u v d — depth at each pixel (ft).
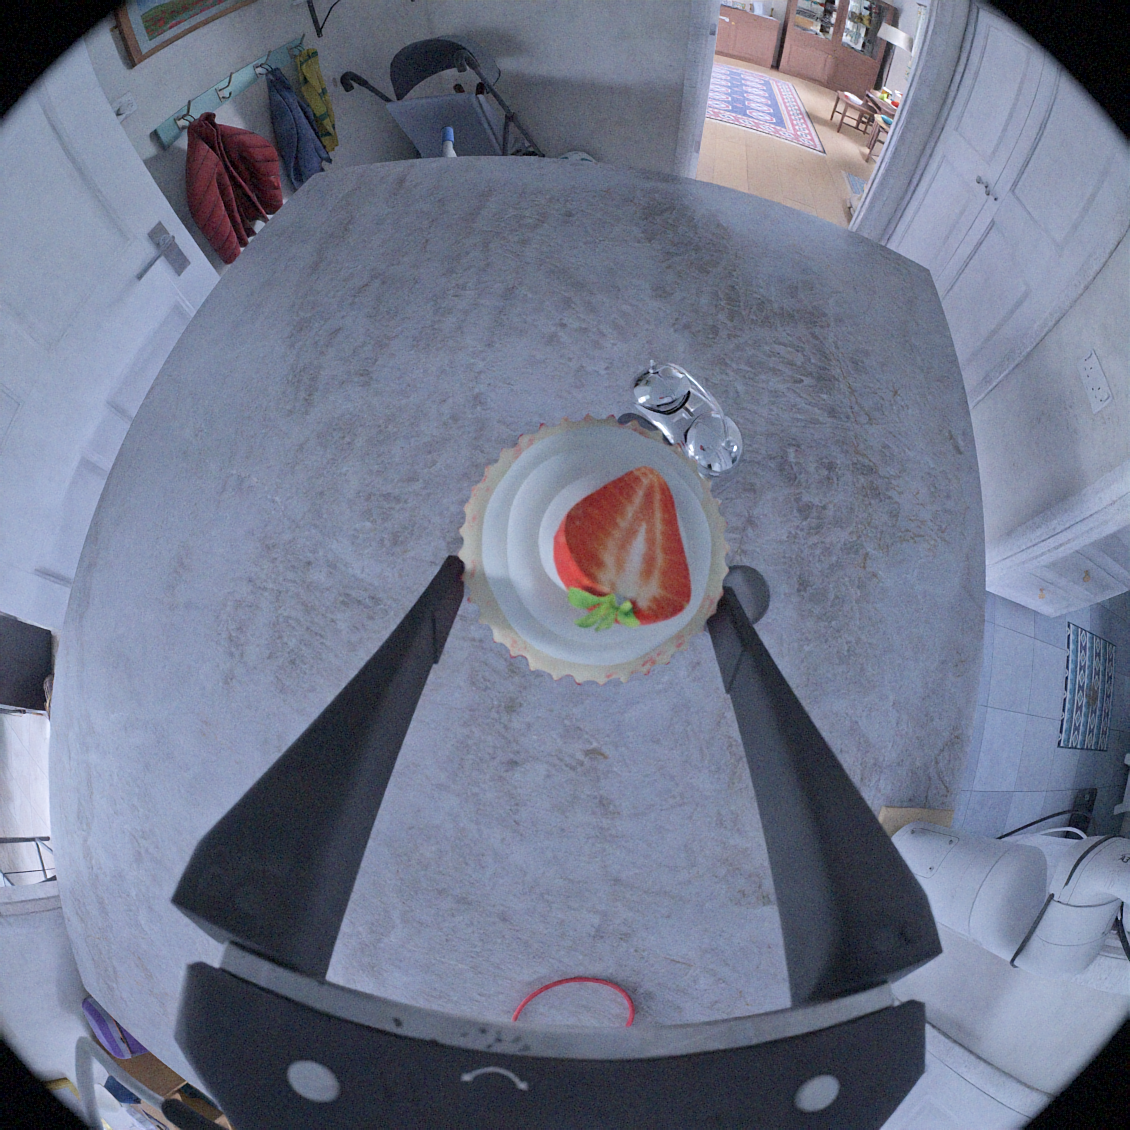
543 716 1.481
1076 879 0.378
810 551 1.570
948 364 1.771
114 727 1.495
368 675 0.290
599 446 0.361
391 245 2.029
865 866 0.184
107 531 1.729
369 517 1.659
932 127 2.688
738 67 8.605
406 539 1.633
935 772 1.349
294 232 2.158
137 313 2.021
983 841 0.870
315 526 1.662
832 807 0.221
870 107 6.060
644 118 4.786
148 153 1.470
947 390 1.730
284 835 0.181
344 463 1.717
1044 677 4.006
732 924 1.280
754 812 1.376
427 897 1.345
